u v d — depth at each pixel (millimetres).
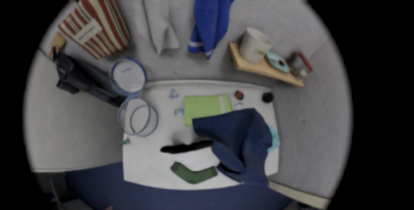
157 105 483
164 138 442
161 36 186
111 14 85
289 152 319
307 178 143
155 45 247
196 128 417
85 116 419
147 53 304
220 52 305
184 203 1069
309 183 117
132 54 293
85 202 848
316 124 159
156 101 489
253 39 153
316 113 160
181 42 269
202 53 318
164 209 1034
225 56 322
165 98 492
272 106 472
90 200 918
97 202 940
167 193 1115
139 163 411
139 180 387
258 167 284
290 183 242
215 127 426
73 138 302
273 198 948
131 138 442
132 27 181
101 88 405
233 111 442
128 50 269
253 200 1005
